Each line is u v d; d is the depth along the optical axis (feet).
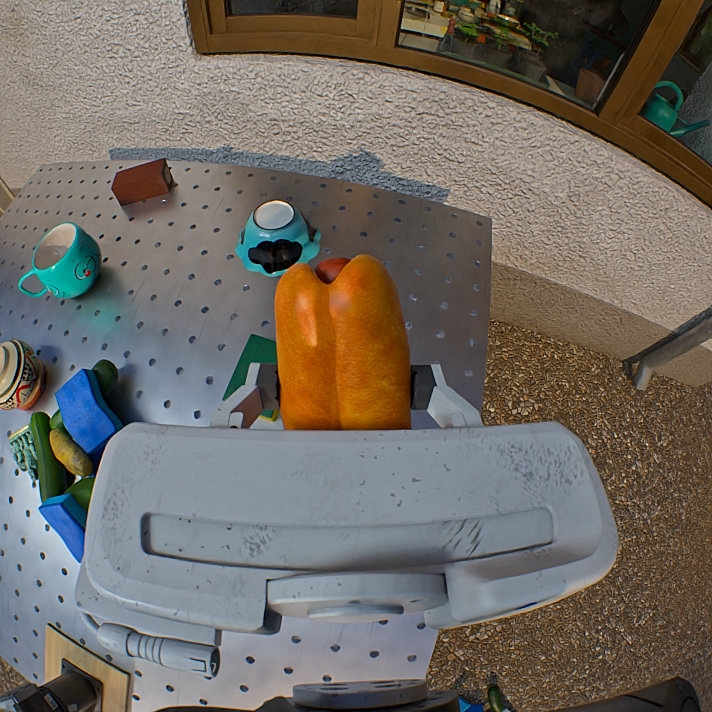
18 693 0.423
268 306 1.710
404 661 1.126
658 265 2.880
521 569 0.278
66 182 2.024
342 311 0.458
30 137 2.824
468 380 1.646
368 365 0.485
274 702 0.176
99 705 0.779
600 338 4.401
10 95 2.093
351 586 0.251
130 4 1.492
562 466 0.392
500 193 2.878
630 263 3.033
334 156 2.969
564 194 2.633
